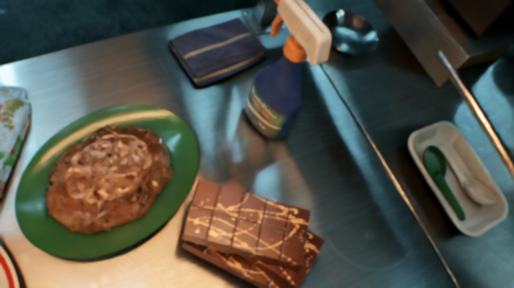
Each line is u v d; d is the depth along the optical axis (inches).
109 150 21.64
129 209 20.87
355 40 31.43
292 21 19.31
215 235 19.32
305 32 18.94
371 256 23.62
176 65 27.12
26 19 69.88
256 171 24.70
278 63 21.90
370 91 29.48
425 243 24.70
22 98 23.12
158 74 26.51
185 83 26.60
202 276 21.28
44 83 24.58
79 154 21.16
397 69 31.14
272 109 23.40
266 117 24.26
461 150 27.86
